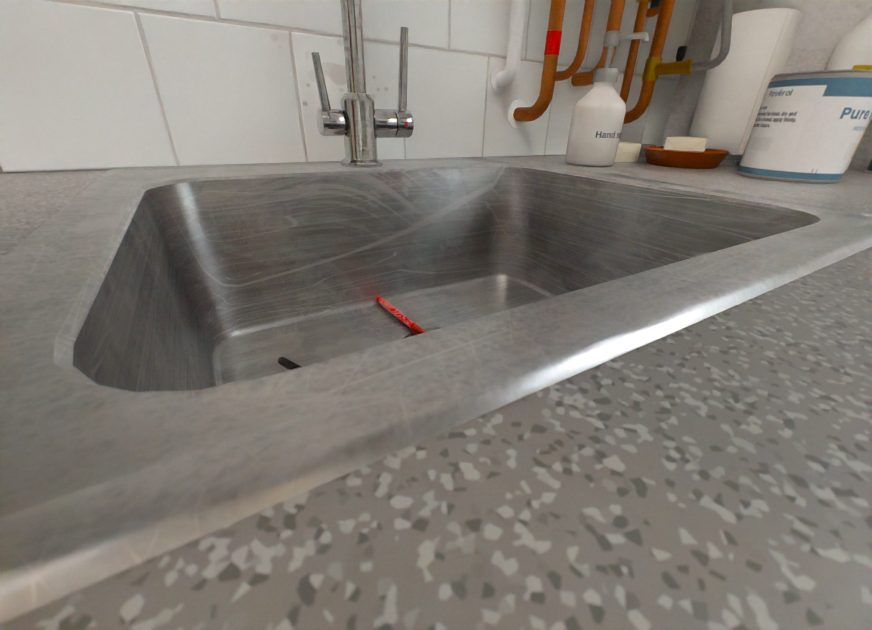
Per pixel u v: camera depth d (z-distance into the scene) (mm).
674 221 396
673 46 797
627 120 753
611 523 66
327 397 90
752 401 96
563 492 71
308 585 56
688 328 130
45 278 147
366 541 62
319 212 445
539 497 70
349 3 413
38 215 240
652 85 704
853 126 447
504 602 55
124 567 57
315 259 462
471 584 57
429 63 553
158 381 185
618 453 80
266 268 436
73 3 360
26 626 51
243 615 53
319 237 455
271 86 466
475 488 72
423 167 498
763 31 607
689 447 82
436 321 482
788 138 472
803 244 218
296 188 423
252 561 59
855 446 84
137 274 211
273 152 496
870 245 227
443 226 541
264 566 58
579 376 104
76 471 70
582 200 487
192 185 372
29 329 114
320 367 100
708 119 689
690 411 92
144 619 52
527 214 571
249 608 53
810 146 462
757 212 336
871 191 428
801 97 454
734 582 58
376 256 502
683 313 133
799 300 153
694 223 380
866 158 646
